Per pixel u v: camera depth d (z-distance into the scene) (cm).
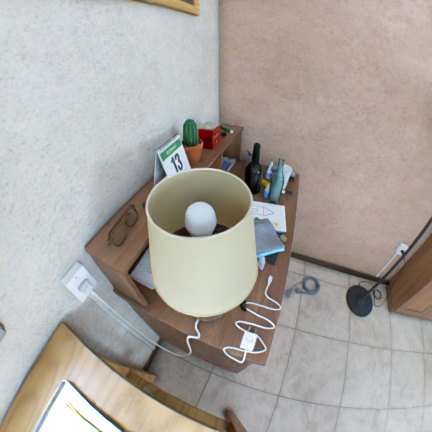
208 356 76.2
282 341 108.9
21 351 25.5
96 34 26.9
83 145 37.1
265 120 98.3
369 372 81.9
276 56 73.1
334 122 81.7
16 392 20.8
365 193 95.9
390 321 103.7
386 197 89.5
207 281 28.5
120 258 41.5
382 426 51.1
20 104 19.5
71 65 25.8
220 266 27.6
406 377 68.5
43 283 33.2
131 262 41.5
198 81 74.8
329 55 61.6
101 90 35.8
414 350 80.2
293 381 89.5
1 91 14.9
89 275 44.6
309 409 75.0
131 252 42.8
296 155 103.5
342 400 74.0
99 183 45.3
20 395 20.5
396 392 64.2
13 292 25.2
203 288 29.3
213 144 79.4
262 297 56.7
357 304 117.8
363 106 68.7
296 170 109.4
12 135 20.2
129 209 47.7
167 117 64.2
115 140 46.1
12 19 9.2
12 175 22.5
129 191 57.6
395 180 80.6
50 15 15.2
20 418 16.1
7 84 15.4
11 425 13.2
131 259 41.4
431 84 39.7
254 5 58.4
